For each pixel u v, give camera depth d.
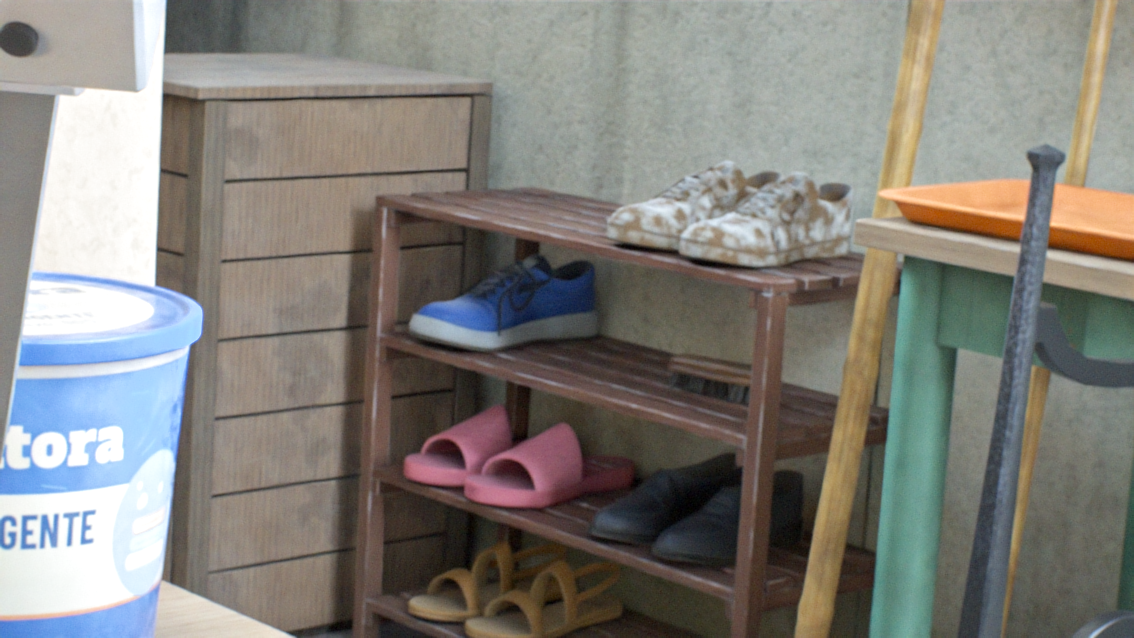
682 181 3.355
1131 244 2.288
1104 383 1.632
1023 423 1.585
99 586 0.940
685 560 3.029
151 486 0.953
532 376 3.177
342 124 3.398
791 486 3.197
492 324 3.313
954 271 2.422
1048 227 1.559
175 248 3.337
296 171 3.359
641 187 3.410
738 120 3.276
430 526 3.625
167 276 3.355
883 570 2.503
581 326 3.425
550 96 3.526
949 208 2.399
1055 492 2.956
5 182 0.439
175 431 0.968
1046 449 2.961
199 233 3.269
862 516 3.170
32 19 0.388
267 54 3.766
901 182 2.816
